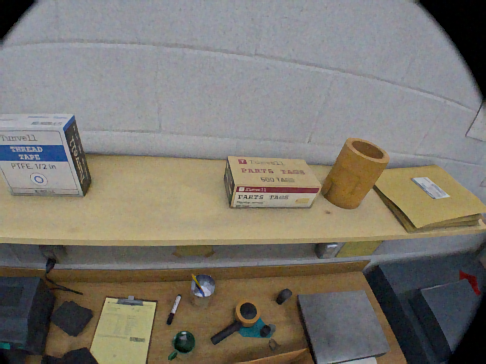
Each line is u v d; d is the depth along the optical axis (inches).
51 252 31.16
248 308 38.65
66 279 38.90
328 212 22.24
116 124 22.19
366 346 35.56
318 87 22.08
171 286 42.20
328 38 19.09
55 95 19.42
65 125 15.32
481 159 31.71
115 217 18.20
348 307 40.57
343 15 17.84
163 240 17.38
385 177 27.10
